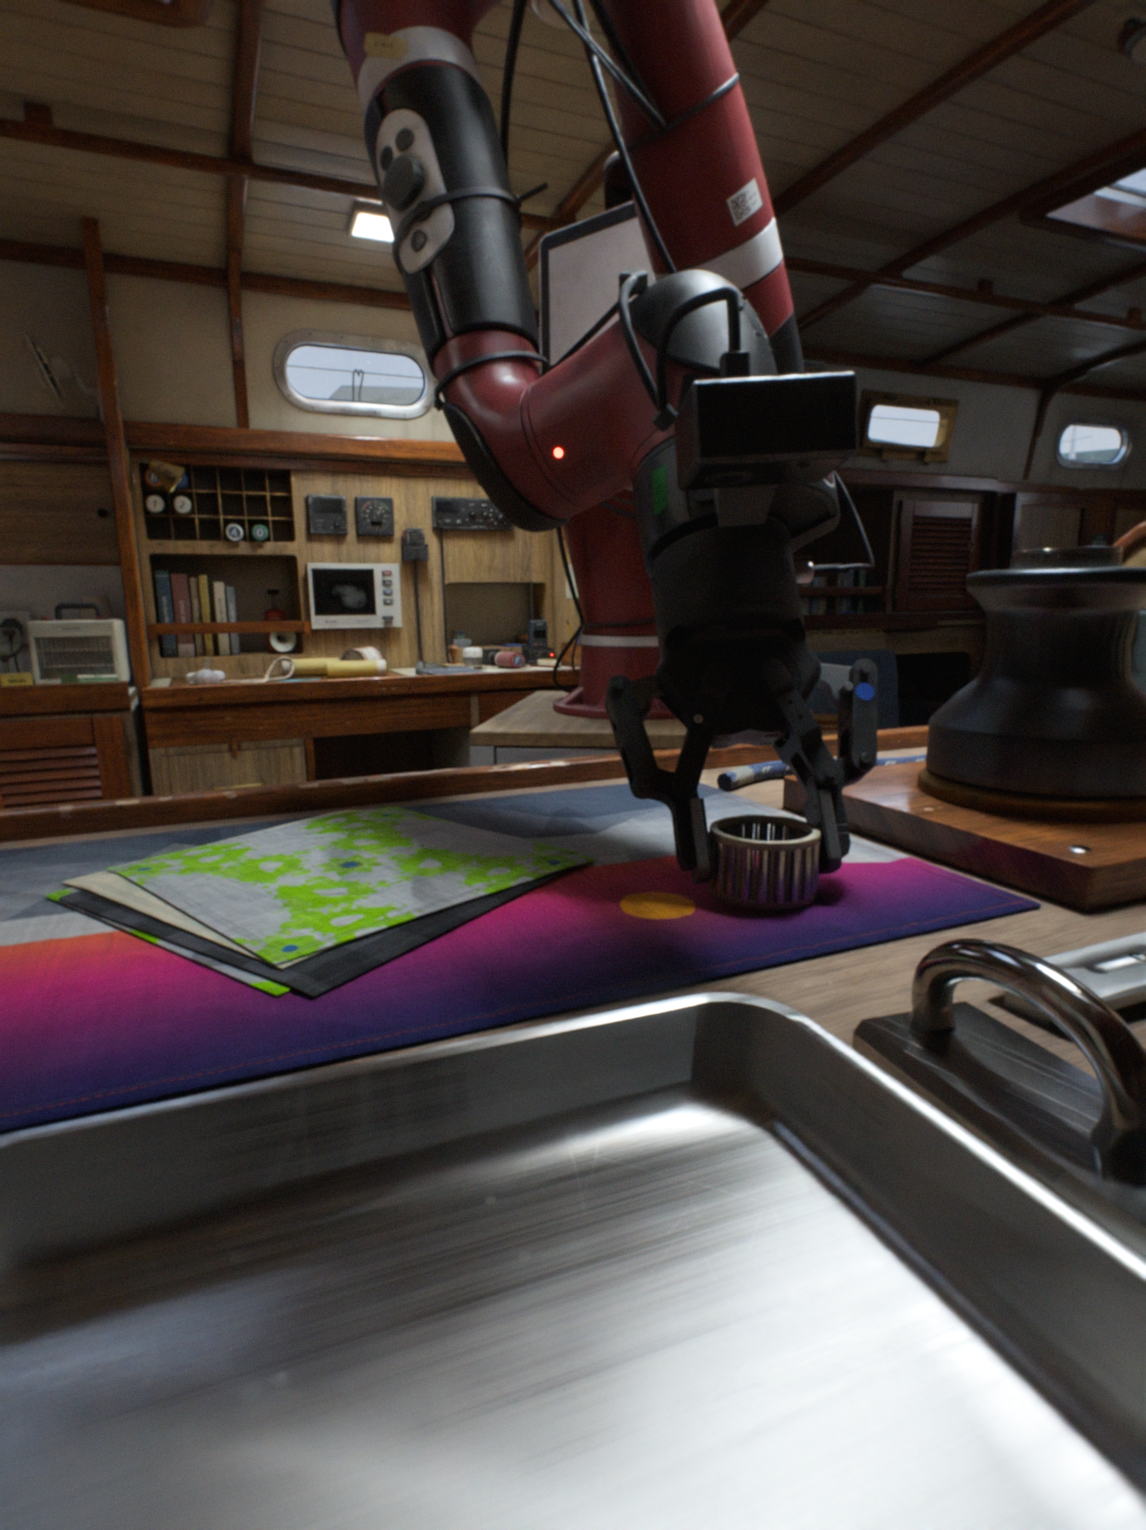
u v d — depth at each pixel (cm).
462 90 55.3
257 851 46.3
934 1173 18.0
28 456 212.9
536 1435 14.2
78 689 185.1
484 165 55.2
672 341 44.2
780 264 70.1
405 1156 20.7
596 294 95.0
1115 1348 14.3
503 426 52.1
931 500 334.3
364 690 208.8
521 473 52.4
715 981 31.4
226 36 136.9
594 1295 17.1
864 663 41.5
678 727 88.3
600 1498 13.2
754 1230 18.8
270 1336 16.2
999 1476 13.5
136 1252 18.2
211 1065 25.7
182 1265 18.0
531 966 32.4
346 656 234.9
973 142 171.9
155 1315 16.7
